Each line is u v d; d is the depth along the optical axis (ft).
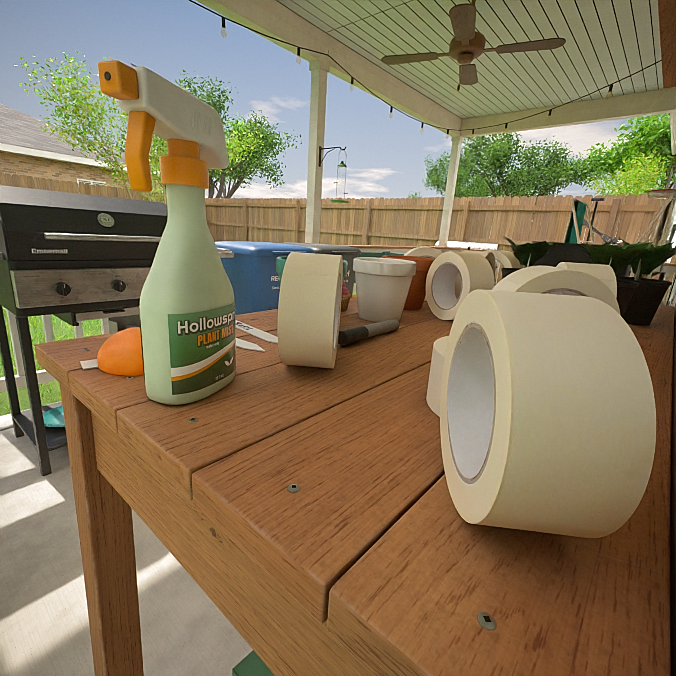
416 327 1.954
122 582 1.563
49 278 4.588
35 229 4.489
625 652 0.459
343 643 0.505
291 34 8.851
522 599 0.513
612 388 0.466
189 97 0.865
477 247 18.290
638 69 10.725
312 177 10.417
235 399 1.028
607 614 0.503
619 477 0.464
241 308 7.766
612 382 0.468
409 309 2.394
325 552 0.564
